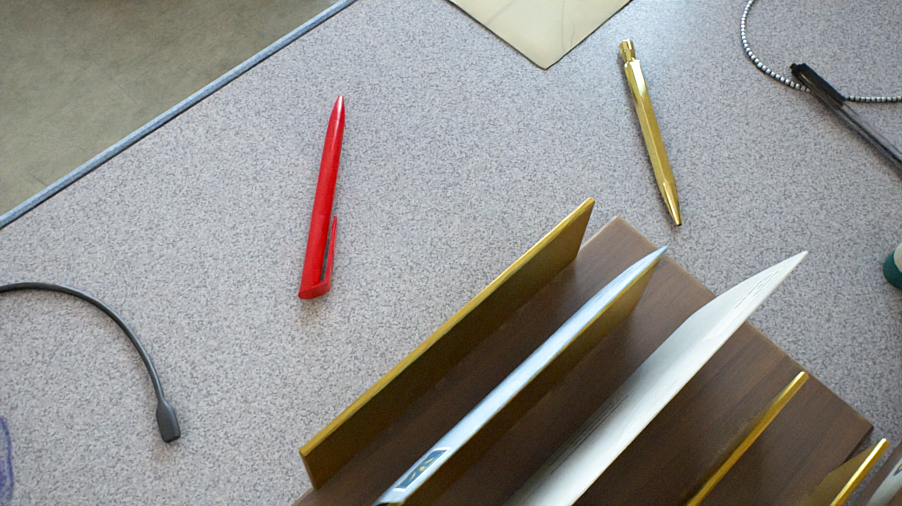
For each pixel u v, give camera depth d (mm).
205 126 521
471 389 436
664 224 499
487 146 522
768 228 501
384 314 464
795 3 592
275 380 443
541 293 465
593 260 476
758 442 428
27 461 417
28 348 446
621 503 411
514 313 458
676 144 528
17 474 414
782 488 417
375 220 493
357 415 374
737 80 556
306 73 544
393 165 512
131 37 1820
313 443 360
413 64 551
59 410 431
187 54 1803
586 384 440
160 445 424
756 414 436
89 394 435
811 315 474
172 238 482
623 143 527
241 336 454
